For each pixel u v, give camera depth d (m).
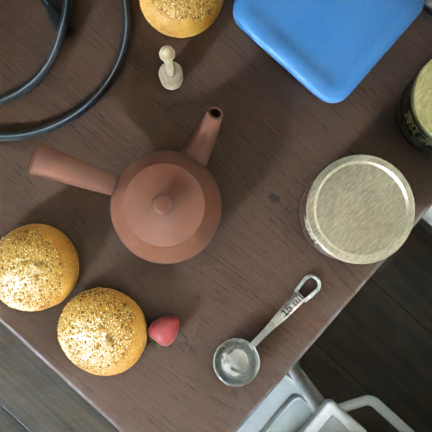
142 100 0.801
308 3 0.736
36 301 0.766
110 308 0.763
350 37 0.735
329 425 1.020
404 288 1.644
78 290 0.795
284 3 0.736
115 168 0.798
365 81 0.801
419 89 0.725
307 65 0.731
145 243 0.739
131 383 0.792
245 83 0.801
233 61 0.802
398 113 0.794
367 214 0.714
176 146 0.799
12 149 0.799
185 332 0.794
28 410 1.635
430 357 1.640
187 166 0.745
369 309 1.642
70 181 0.745
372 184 0.714
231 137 0.800
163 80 0.775
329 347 1.640
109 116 0.800
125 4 0.796
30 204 0.797
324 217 0.714
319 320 0.794
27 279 0.759
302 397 1.282
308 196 0.715
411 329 1.641
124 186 0.744
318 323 0.794
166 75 0.775
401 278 1.644
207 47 0.802
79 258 0.796
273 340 0.794
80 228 0.797
